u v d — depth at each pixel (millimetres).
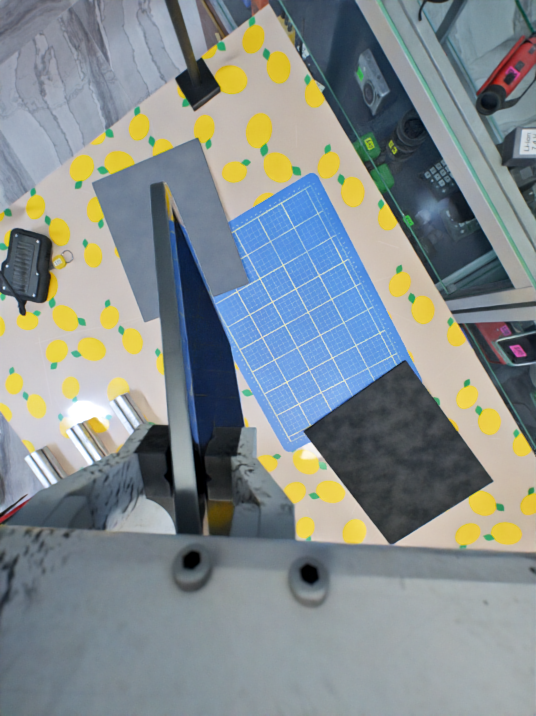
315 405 561
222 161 526
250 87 511
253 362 559
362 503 572
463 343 536
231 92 513
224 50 507
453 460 553
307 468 578
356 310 538
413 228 840
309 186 520
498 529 569
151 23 1269
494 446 553
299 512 589
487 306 547
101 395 586
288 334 550
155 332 566
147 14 1266
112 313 567
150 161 527
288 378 559
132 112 526
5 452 1524
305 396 561
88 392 587
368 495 569
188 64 461
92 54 1296
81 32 1289
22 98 1332
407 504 567
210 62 510
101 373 581
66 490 70
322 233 528
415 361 544
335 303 539
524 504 561
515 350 628
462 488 558
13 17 1298
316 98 507
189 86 505
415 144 564
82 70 1305
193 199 529
